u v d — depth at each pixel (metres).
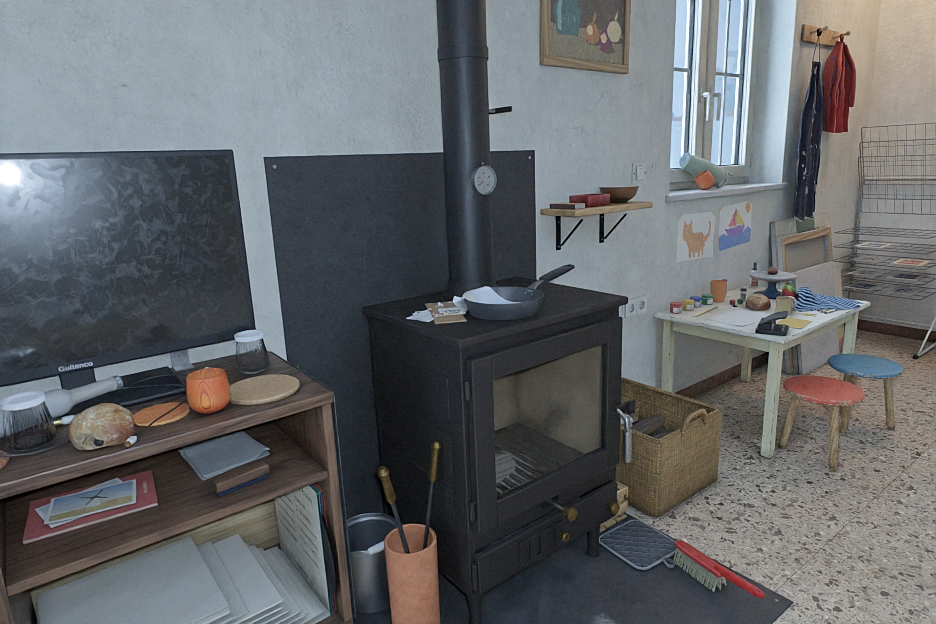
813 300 2.577
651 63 2.317
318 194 1.569
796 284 3.089
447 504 1.435
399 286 1.770
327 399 1.207
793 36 2.947
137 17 1.264
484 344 1.325
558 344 1.437
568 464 1.553
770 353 2.225
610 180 2.280
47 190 1.120
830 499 2.019
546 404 1.843
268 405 1.153
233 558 1.430
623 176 2.324
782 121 3.057
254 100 1.436
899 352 3.432
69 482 1.257
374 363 1.627
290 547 1.534
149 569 1.350
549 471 1.522
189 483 1.233
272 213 1.503
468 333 1.301
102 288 1.200
